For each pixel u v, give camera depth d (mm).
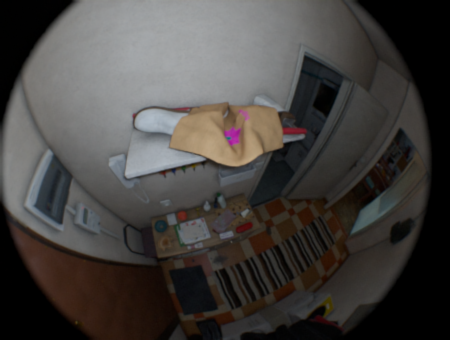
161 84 397
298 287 1076
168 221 1081
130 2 119
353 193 2038
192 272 1326
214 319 864
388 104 503
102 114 373
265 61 430
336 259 1215
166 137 435
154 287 854
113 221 821
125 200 795
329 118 1002
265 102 501
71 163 427
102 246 556
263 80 500
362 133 882
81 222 417
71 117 302
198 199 1095
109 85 314
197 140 316
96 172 541
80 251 345
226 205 1215
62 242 249
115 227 817
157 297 785
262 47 377
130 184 633
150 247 1009
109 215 794
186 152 390
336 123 989
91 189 603
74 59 165
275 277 1245
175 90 433
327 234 1554
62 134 315
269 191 2165
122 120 432
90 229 471
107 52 226
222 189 1098
